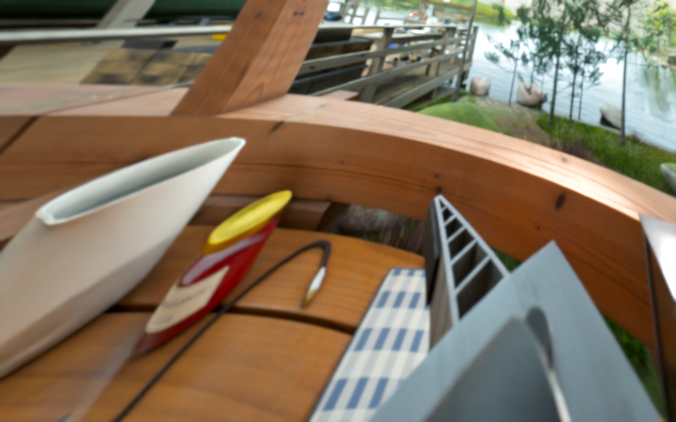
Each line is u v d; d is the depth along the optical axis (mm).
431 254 84
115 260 455
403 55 3200
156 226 469
